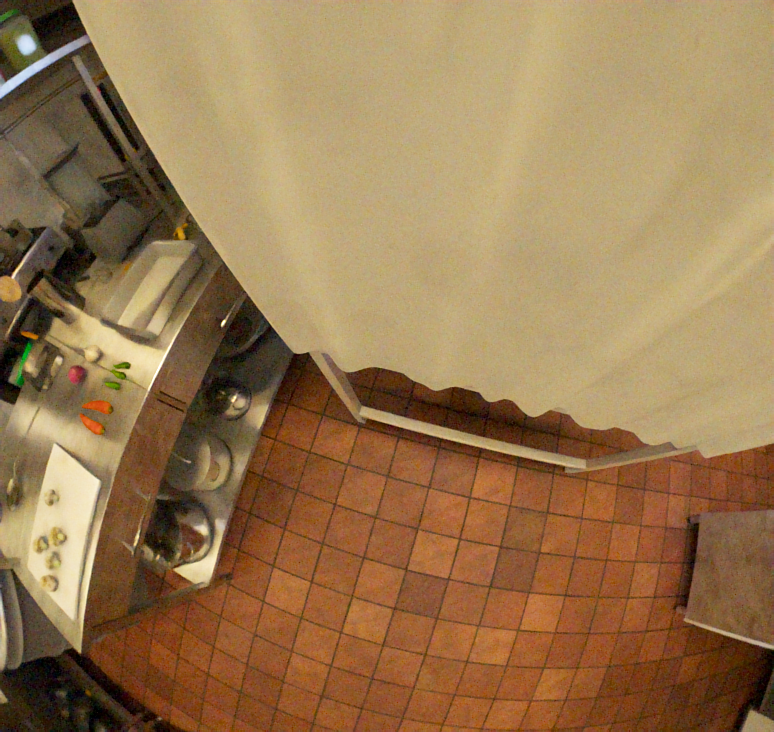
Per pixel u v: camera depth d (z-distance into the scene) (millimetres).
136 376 594
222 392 1109
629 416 452
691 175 119
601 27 73
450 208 209
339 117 163
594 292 245
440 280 292
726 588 733
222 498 1096
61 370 600
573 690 872
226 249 323
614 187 155
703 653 820
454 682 944
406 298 349
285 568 1172
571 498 1299
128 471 541
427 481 1352
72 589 350
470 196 191
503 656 993
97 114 980
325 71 131
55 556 363
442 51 107
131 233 755
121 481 513
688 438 479
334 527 1260
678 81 77
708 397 332
